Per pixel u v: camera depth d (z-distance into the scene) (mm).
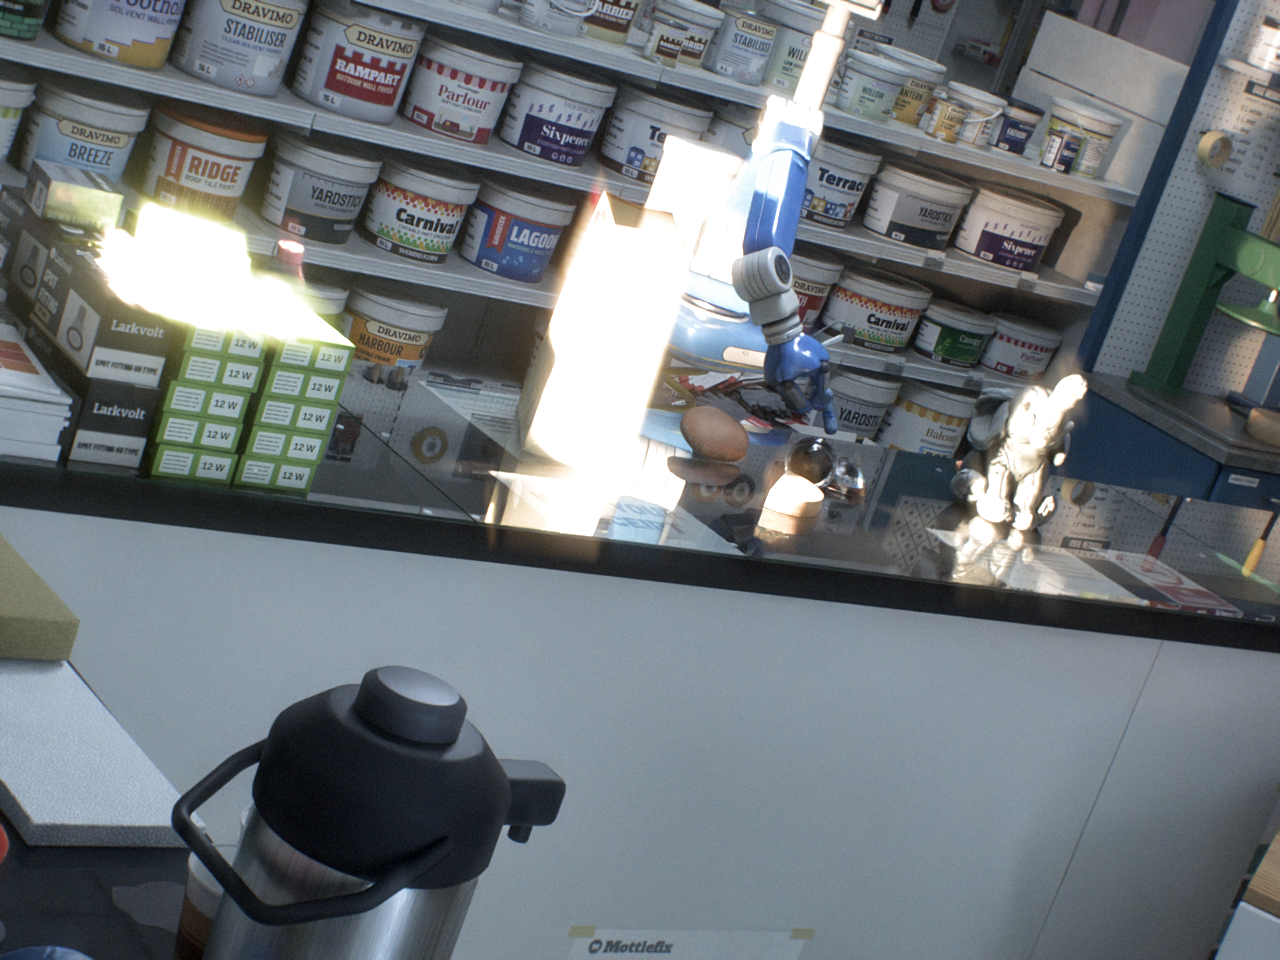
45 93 6339
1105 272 8457
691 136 7329
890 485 4066
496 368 7765
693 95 7755
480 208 7186
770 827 3641
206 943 1743
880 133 7625
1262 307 6584
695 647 3424
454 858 1507
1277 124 6815
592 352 3473
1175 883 4203
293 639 3072
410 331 7045
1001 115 8088
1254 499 6504
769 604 3463
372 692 1517
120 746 2118
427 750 1508
